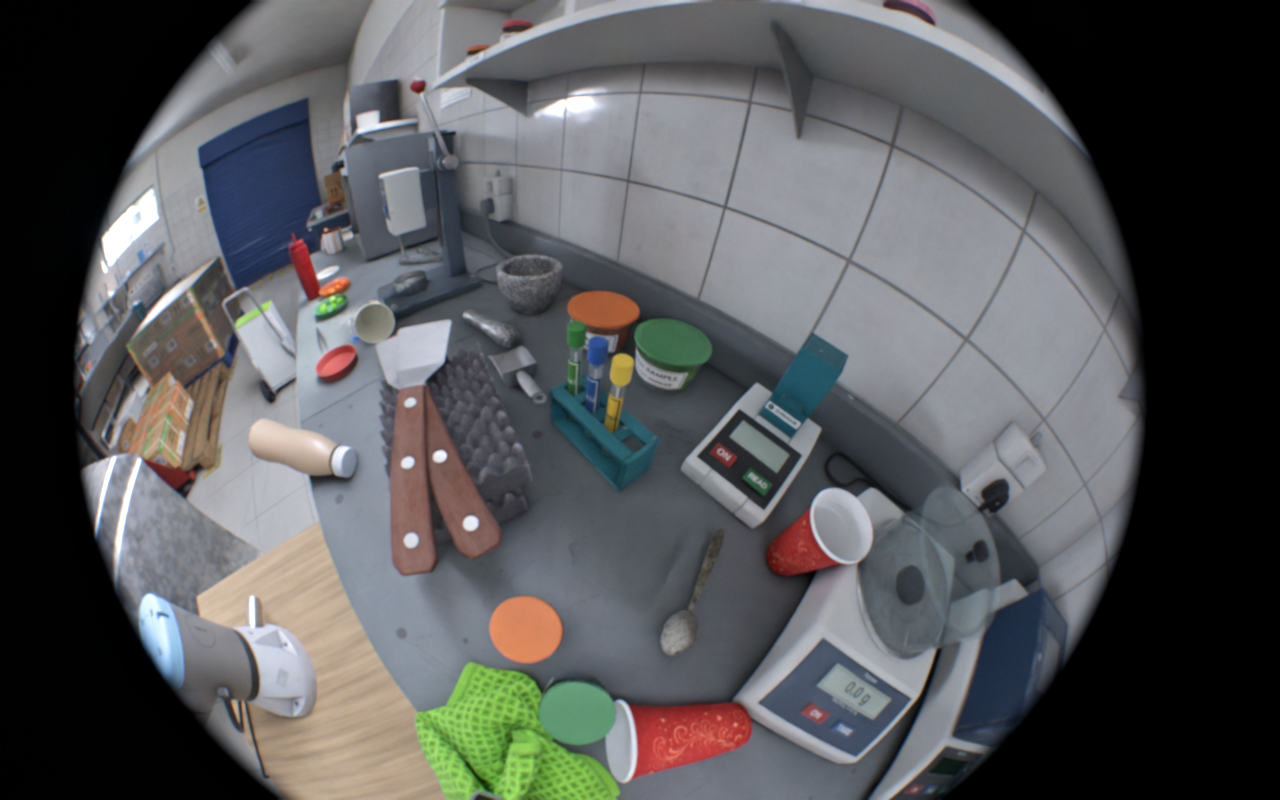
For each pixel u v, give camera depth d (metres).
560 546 0.293
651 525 0.320
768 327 0.452
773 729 0.141
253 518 0.798
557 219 0.668
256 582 0.179
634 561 0.289
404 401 0.256
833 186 0.275
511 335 0.488
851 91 0.178
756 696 0.159
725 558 0.295
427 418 0.257
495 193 0.709
